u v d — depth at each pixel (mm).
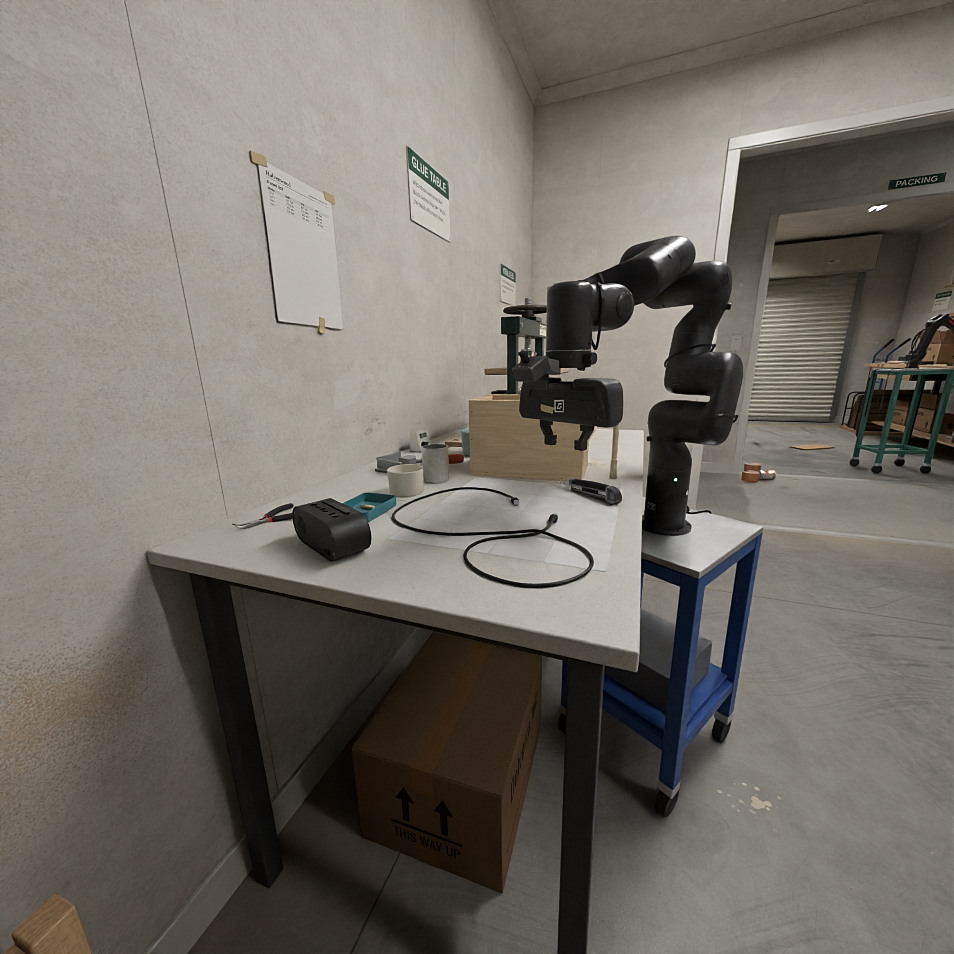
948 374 3542
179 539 726
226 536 734
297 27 894
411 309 1397
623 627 462
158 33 655
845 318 6128
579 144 2487
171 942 774
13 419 535
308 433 1004
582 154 2494
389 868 927
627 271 787
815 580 2046
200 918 824
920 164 2987
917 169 2998
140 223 648
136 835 712
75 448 594
